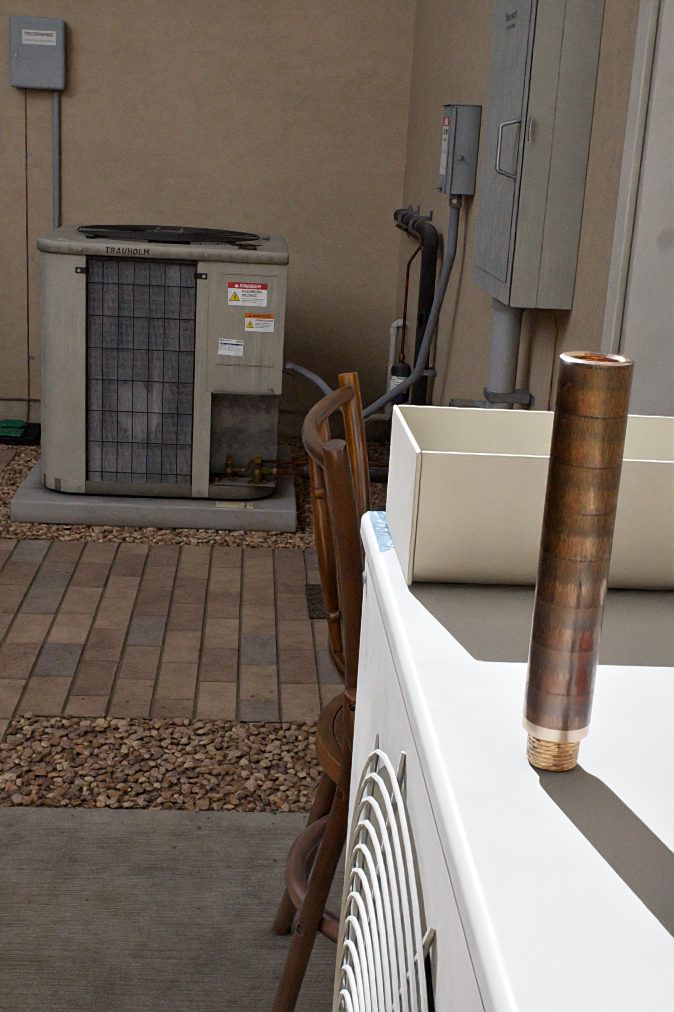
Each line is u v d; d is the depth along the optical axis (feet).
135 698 9.179
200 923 6.598
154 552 12.379
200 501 13.291
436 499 2.239
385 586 2.309
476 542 2.266
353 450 5.883
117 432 13.077
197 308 12.732
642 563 2.295
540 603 1.588
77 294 12.627
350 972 2.137
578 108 7.330
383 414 16.004
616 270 6.584
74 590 11.246
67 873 6.972
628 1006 1.195
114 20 15.839
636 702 1.865
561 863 1.430
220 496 13.302
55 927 6.495
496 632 2.105
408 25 16.051
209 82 16.109
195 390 12.965
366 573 2.725
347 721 4.862
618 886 1.391
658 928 1.319
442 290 11.729
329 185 16.550
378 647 2.438
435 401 13.102
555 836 1.486
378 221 16.715
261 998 6.049
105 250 12.496
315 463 4.939
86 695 9.193
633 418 2.629
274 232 16.679
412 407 2.596
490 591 2.299
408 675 1.934
